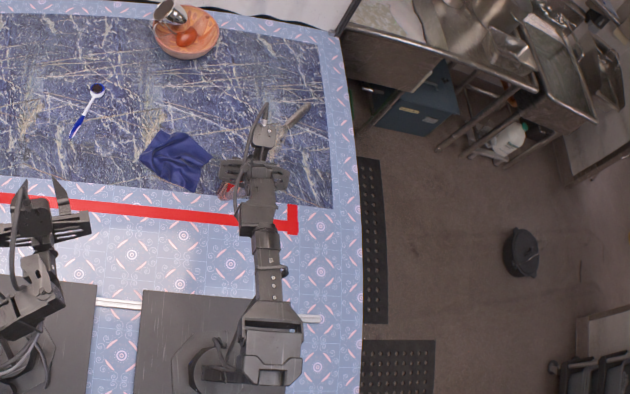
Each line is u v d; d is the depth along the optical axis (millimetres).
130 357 1088
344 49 1577
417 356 1938
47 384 1031
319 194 1210
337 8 1267
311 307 1123
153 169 1202
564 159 2212
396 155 2255
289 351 640
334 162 1240
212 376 884
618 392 1140
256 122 842
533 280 2049
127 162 1228
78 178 1214
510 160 2164
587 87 1422
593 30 1320
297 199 1204
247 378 627
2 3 1396
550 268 2070
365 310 2008
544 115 1563
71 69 1313
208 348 1012
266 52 1343
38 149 1238
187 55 1246
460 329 1979
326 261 1158
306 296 1131
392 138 2285
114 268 1149
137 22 1367
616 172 2316
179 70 1315
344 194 1212
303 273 1148
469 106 2135
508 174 2248
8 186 1208
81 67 1315
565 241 2123
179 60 1326
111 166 1225
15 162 1227
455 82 2409
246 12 1370
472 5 1519
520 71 1392
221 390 964
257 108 1282
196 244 1168
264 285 704
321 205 1200
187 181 1206
